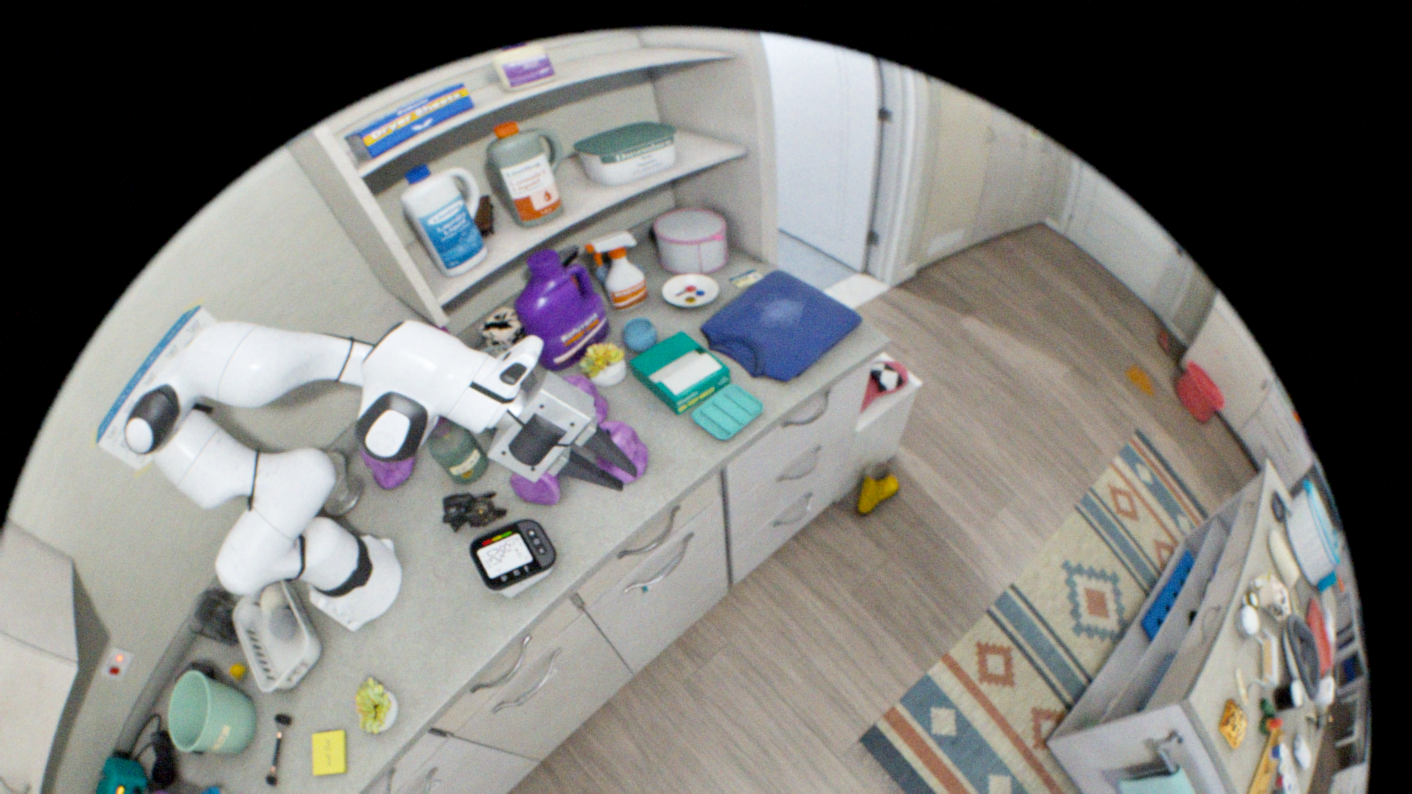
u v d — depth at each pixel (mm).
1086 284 2059
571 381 1023
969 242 2080
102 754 1085
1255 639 922
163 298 429
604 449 712
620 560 1202
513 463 702
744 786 1916
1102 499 1906
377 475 1103
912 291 2110
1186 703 953
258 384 527
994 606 1903
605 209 1045
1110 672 1723
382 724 1053
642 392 1127
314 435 1076
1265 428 1425
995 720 1856
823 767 1900
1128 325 2003
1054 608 1879
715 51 429
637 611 1486
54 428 351
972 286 2094
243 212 408
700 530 1358
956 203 1679
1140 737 1228
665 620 1685
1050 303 2053
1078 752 1582
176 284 431
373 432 615
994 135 1044
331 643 1124
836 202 1784
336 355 614
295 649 1131
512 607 1090
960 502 1964
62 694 588
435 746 1245
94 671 917
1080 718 1718
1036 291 2068
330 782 1085
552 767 1981
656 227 1060
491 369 604
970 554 1938
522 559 1054
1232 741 890
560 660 1386
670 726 1962
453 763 1387
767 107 845
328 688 1111
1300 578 905
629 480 1089
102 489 648
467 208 654
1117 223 1479
